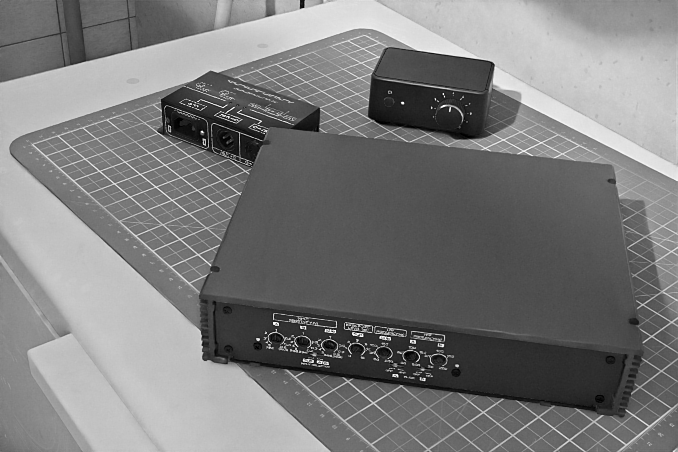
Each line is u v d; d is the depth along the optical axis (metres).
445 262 0.666
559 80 1.143
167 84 0.996
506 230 0.700
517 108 0.980
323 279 0.645
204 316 0.639
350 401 0.639
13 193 0.824
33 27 1.953
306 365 0.654
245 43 1.083
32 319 0.822
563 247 0.686
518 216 0.715
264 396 0.643
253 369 0.659
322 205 0.716
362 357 0.642
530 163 0.777
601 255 0.680
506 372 0.631
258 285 0.637
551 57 1.142
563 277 0.658
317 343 0.641
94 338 0.686
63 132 0.904
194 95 0.893
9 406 1.048
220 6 1.474
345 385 0.651
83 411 0.651
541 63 1.158
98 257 0.757
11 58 1.958
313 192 0.730
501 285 0.648
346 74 1.026
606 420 0.635
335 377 0.656
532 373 0.629
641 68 1.041
